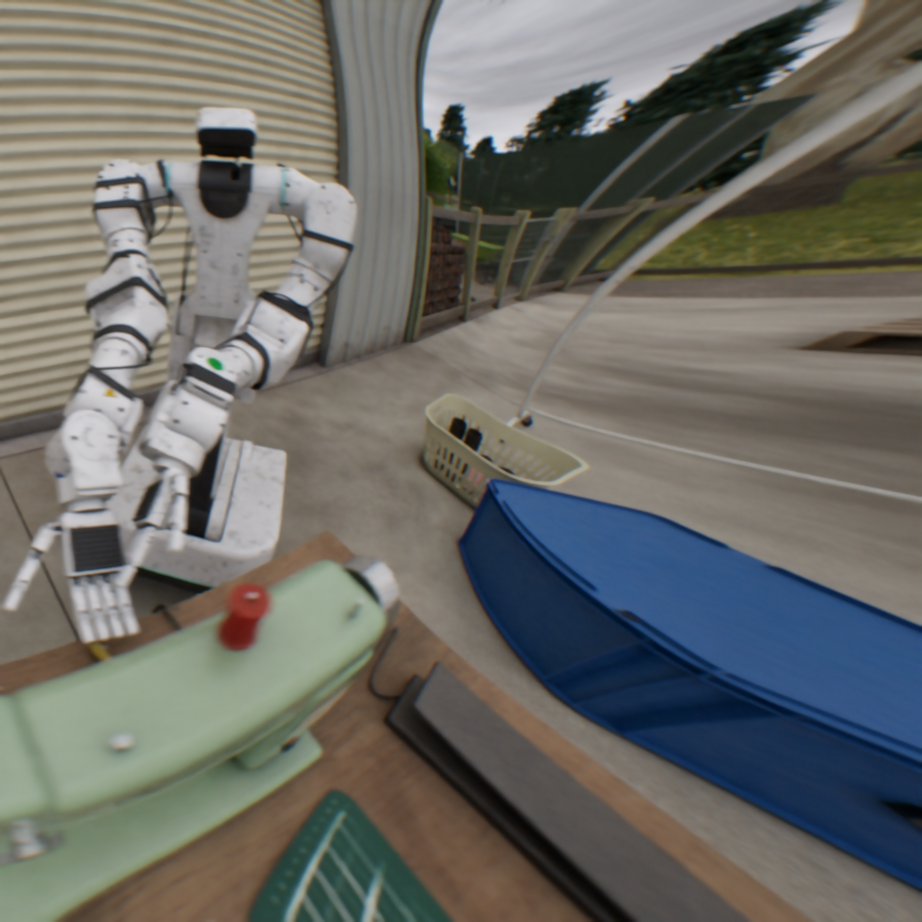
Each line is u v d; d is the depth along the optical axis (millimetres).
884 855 730
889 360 2355
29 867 271
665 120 3644
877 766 677
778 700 674
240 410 2394
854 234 6023
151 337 805
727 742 735
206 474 1144
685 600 790
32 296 2091
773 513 1329
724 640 736
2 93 1705
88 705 250
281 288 864
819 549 1223
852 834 732
